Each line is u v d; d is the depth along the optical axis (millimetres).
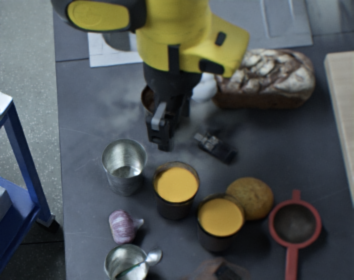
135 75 1407
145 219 1302
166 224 1293
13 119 1585
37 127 2345
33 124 2351
